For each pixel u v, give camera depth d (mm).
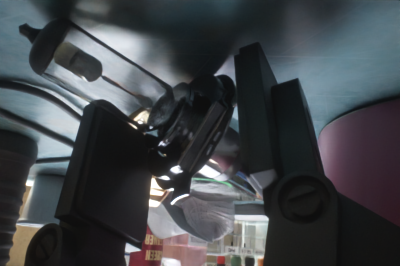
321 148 152
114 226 97
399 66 108
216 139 106
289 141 77
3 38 107
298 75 117
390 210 108
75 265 88
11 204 196
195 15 91
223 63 113
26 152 205
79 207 88
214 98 99
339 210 60
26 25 90
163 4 88
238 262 521
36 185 315
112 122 109
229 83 107
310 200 63
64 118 173
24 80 135
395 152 116
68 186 91
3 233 190
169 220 367
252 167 68
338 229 58
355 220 62
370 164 120
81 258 89
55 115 170
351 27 91
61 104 146
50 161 257
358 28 91
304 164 72
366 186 117
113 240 98
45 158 260
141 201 112
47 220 298
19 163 202
